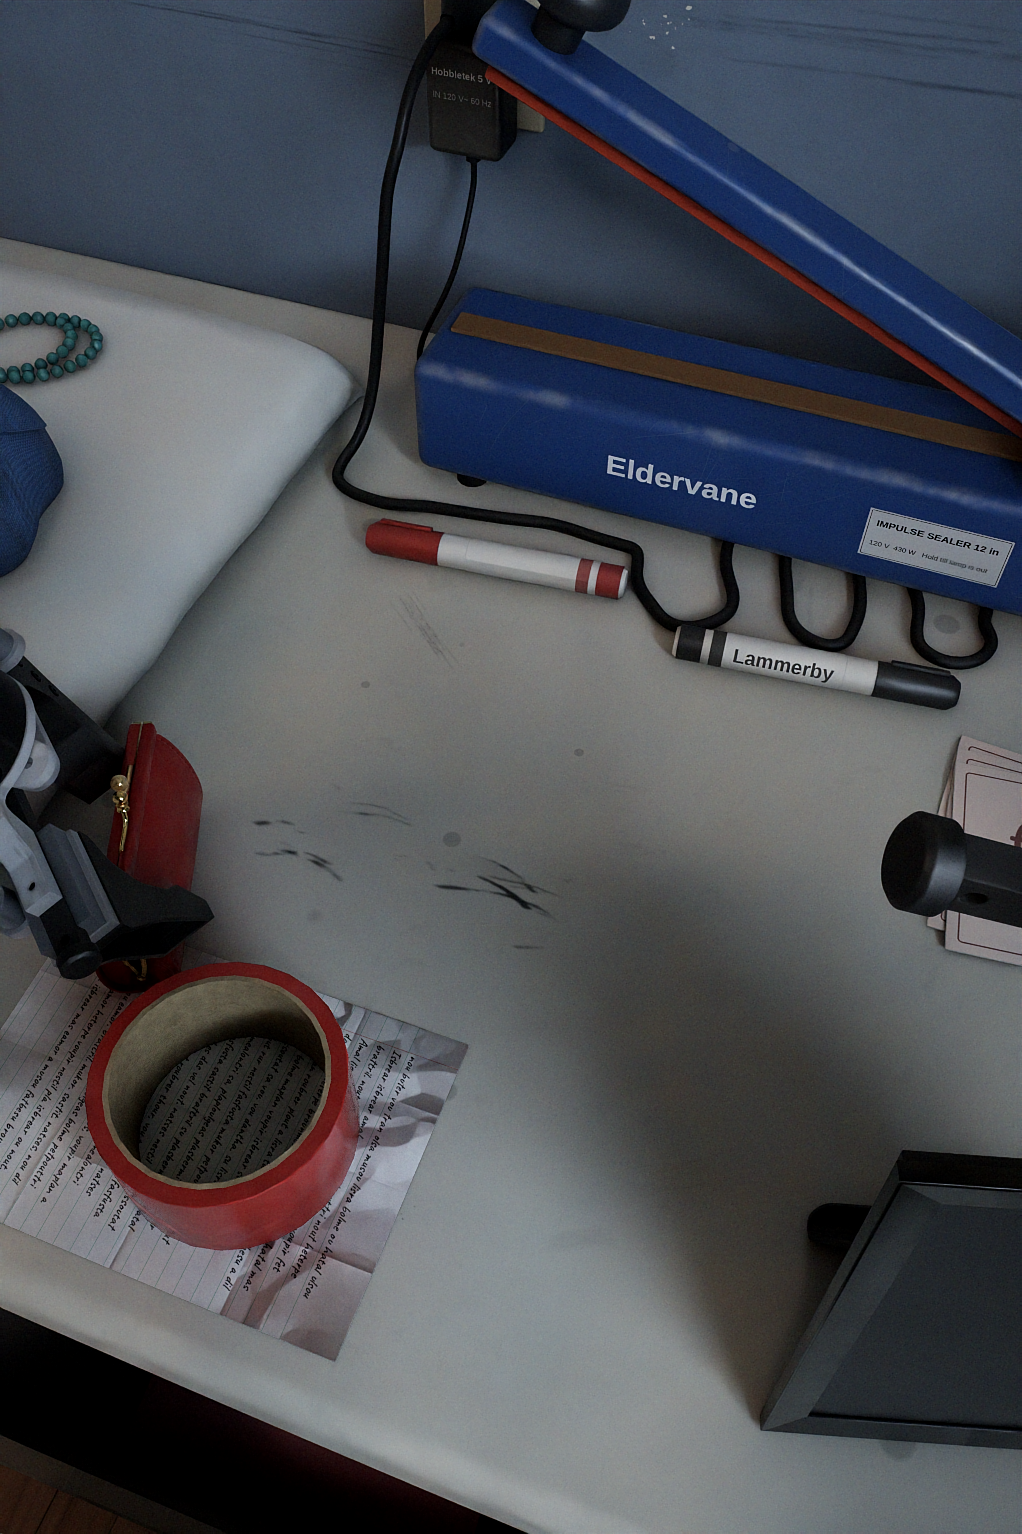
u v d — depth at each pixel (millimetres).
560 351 657
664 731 604
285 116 757
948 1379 381
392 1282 450
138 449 638
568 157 715
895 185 663
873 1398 398
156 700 612
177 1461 1064
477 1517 1013
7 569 576
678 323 771
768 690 620
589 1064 501
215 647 633
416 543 659
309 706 611
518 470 682
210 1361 434
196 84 761
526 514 687
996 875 159
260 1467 1024
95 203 856
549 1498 410
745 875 556
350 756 593
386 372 772
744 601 657
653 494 662
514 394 646
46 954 392
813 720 609
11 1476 1058
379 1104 489
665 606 654
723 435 623
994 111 618
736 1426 423
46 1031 506
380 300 668
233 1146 479
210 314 709
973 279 686
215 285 830
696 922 541
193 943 532
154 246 866
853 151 657
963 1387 385
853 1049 506
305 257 830
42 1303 447
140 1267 451
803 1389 389
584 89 540
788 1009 517
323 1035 454
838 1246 435
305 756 592
